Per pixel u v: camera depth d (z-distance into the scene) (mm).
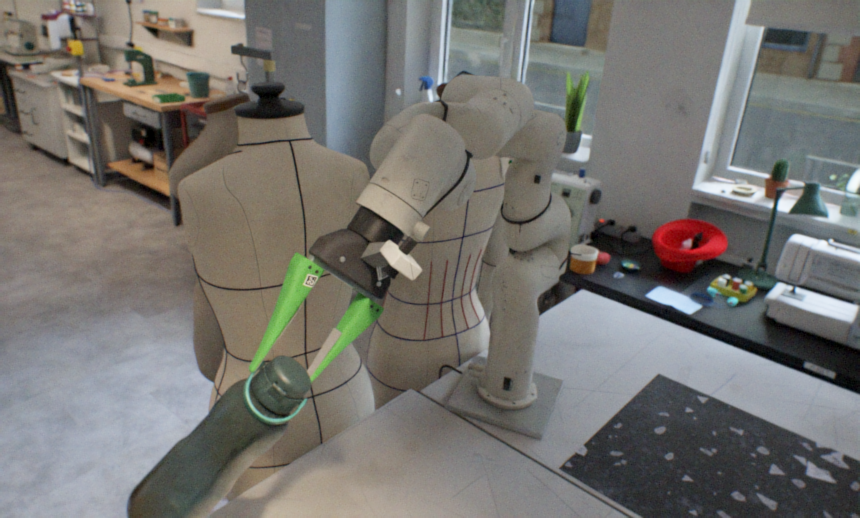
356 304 773
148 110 4520
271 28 3717
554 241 1317
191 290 3878
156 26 5118
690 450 1288
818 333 2244
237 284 1157
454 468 1208
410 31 3698
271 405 716
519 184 1191
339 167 1186
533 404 1369
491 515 1112
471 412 1336
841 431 1370
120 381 3052
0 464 2546
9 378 3034
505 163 1535
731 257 2840
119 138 5508
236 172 1096
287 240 1148
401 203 732
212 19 4864
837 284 2667
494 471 1207
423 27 3766
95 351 3263
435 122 744
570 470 1218
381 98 3881
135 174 5146
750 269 2672
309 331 1279
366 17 3613
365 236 733
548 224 1236
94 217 4813
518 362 1323
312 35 3507
